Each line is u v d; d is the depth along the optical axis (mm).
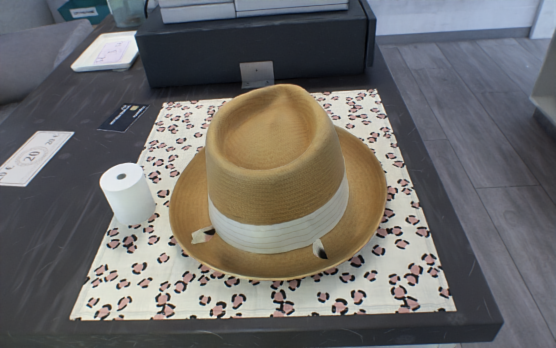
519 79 2456
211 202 429
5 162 595
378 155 535
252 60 701
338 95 666
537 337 1224
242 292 389
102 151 598
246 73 715
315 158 378
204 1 673
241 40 677
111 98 727
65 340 379
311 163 375
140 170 459
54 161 588
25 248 457
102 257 437
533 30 2863
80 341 379
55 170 570
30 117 699
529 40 2881
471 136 2046
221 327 363
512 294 1345
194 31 668
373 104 636
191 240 436
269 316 367
